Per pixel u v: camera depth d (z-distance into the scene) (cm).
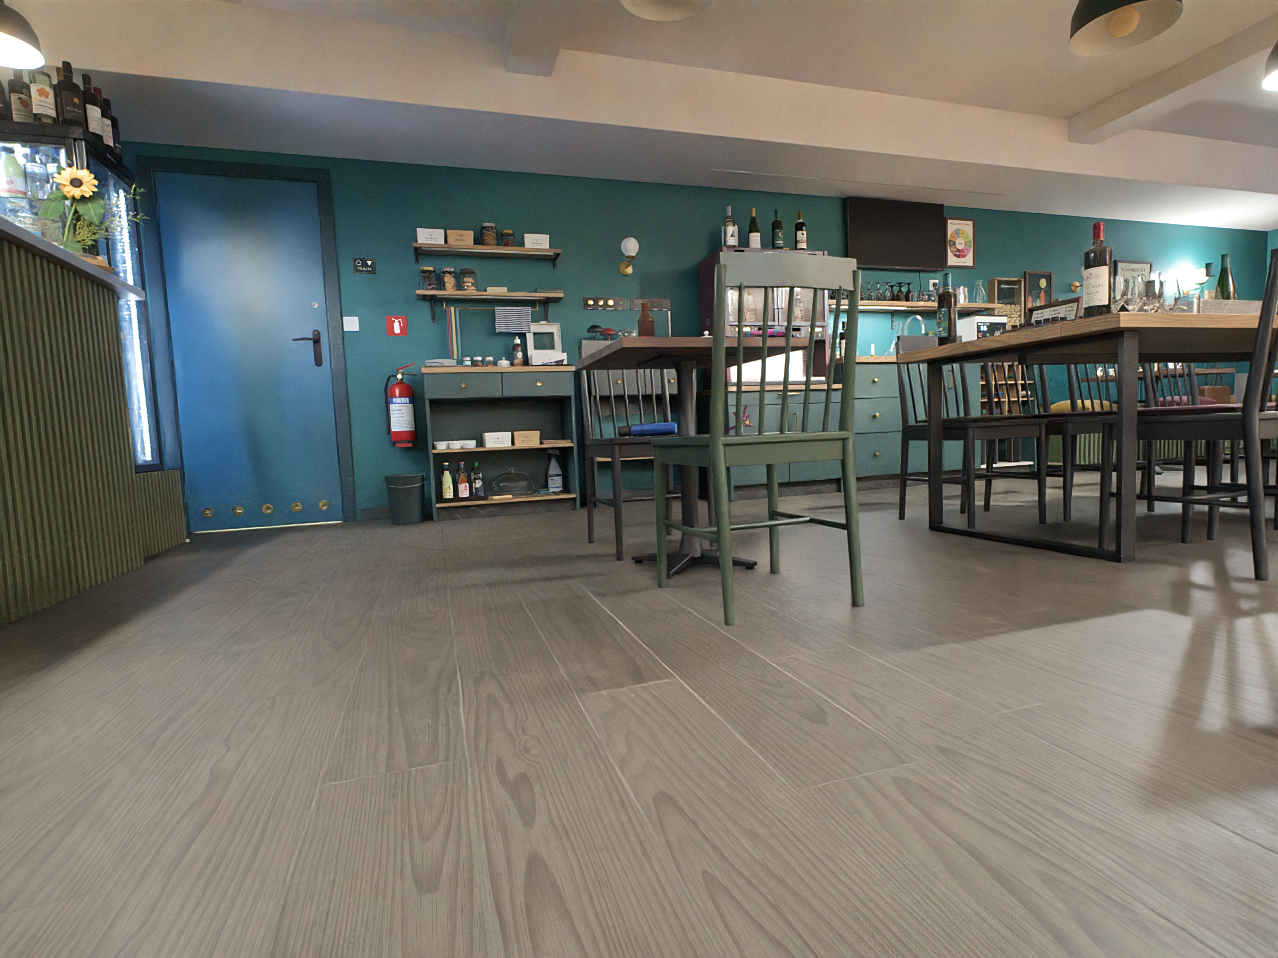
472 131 363.9
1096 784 83.1
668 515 295.5
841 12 331.8
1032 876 67.0
